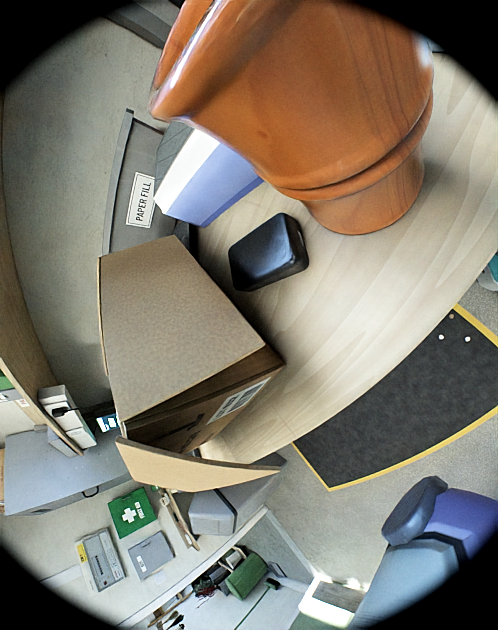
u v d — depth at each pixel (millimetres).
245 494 931
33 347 420
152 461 85
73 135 251
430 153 70
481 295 440
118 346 100
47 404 414
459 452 464
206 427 178
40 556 451
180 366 96
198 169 153
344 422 913
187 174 162
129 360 95
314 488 1049
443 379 555
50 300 456
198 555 912
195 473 98
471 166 54
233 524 814
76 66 157
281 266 142
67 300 498
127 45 174
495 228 53
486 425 400
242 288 181
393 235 99
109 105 250
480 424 419
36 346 446
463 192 62
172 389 87
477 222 60
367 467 786
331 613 540
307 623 531
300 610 675
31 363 389
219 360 100
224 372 134
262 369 155
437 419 558
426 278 87
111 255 172
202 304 129
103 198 393
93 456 778
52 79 149
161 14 149
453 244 72
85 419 855
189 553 905
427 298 88
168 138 170
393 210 85
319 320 148
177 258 169
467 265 68
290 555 1200
